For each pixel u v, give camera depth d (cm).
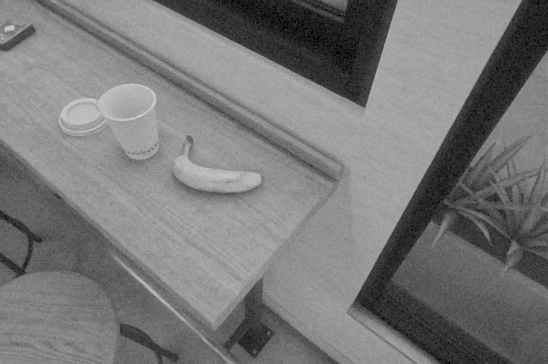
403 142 57.7
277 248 59.0
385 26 50.3
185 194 64.1
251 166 68.8
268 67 66.3
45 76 81.0
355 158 66.4
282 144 71.4
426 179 62.0
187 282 54.6
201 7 70.3
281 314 143.2
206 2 70.2
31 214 167.1
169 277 54.9
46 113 74.1
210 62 75.5
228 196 64.4
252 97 74.0
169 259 56.6
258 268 56.6
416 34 46.3
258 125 72.4
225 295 53.7
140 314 143.3
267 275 128.4
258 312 118.5
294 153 70.7
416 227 70.6
